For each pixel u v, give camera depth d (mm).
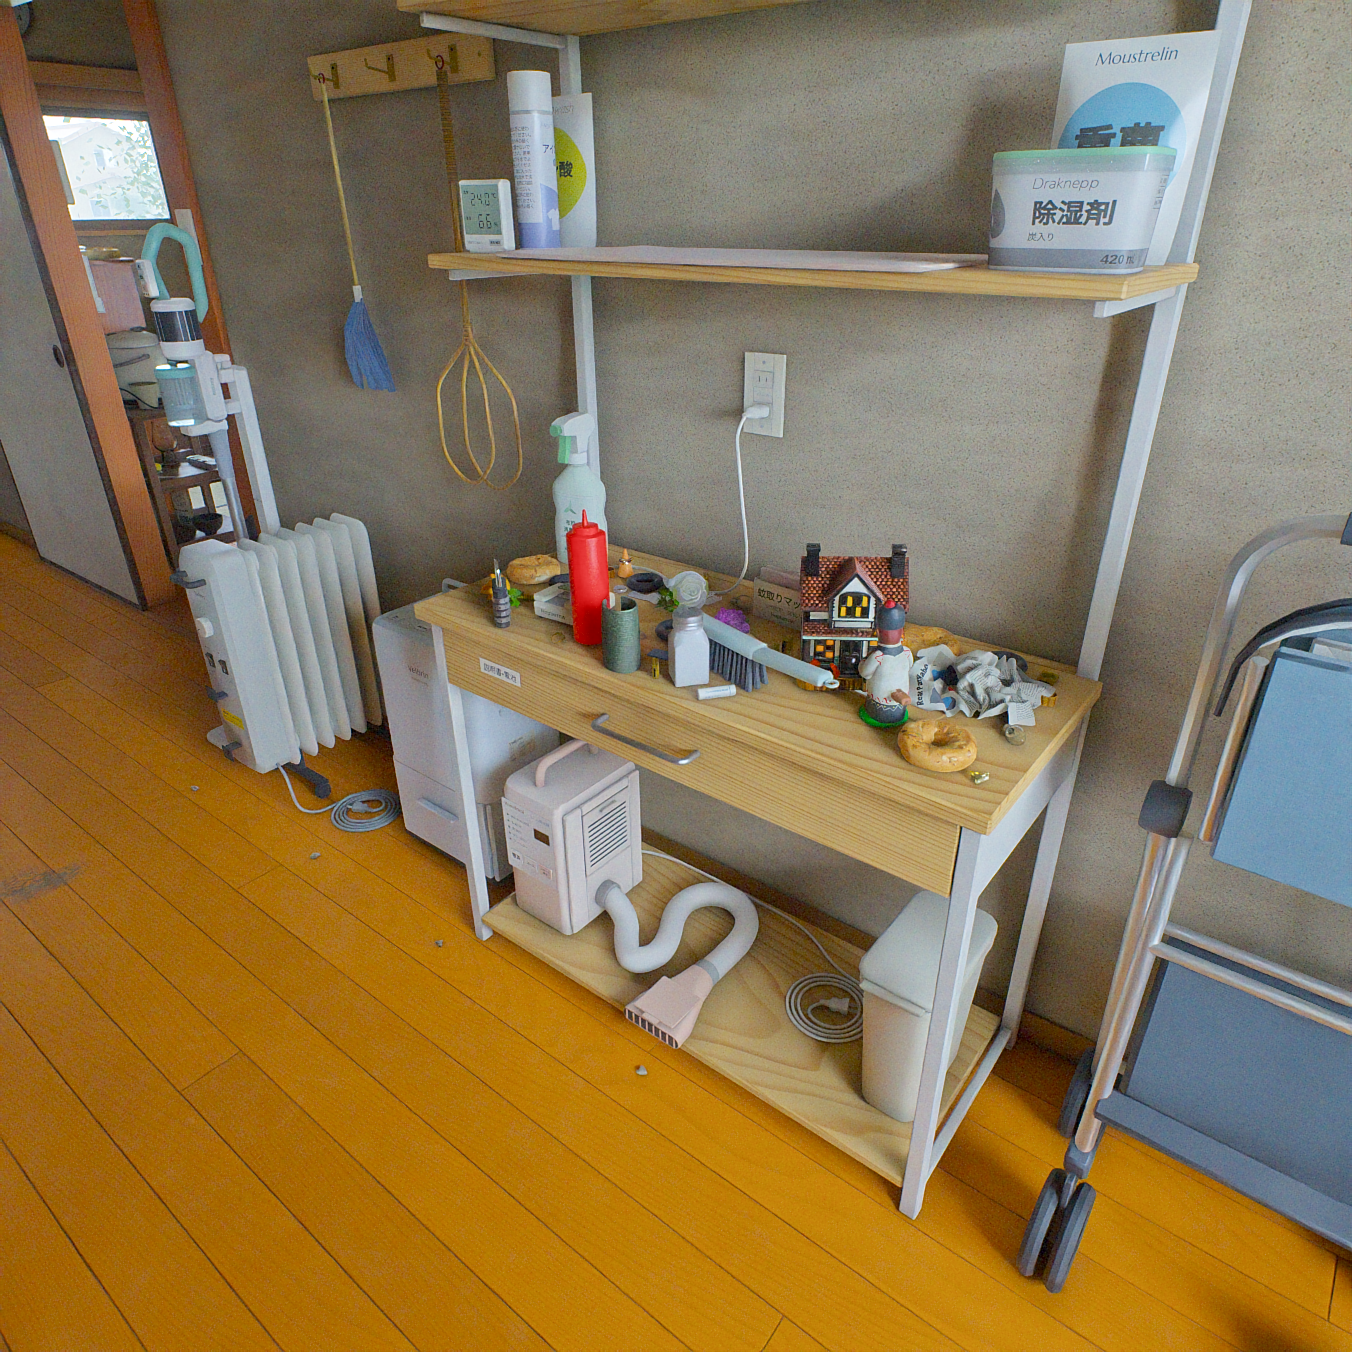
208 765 2344
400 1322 1168
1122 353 1091
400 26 1594
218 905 1870
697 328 1445
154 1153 1379
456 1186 1329
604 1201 1308
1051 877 1376
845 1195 1313
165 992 1663
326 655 2163
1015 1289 1198
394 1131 1409
